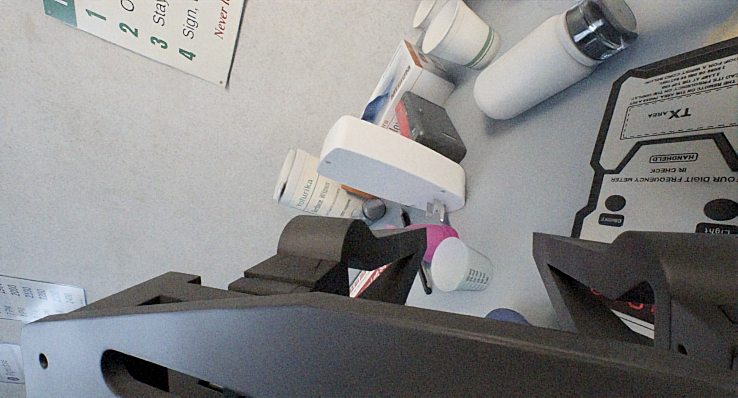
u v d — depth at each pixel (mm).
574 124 218
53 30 537
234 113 640
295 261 72
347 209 565
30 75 585
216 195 783
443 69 443
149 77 589
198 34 537
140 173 734
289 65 581
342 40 554
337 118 653
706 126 127
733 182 115
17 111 630
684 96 137
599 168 159
